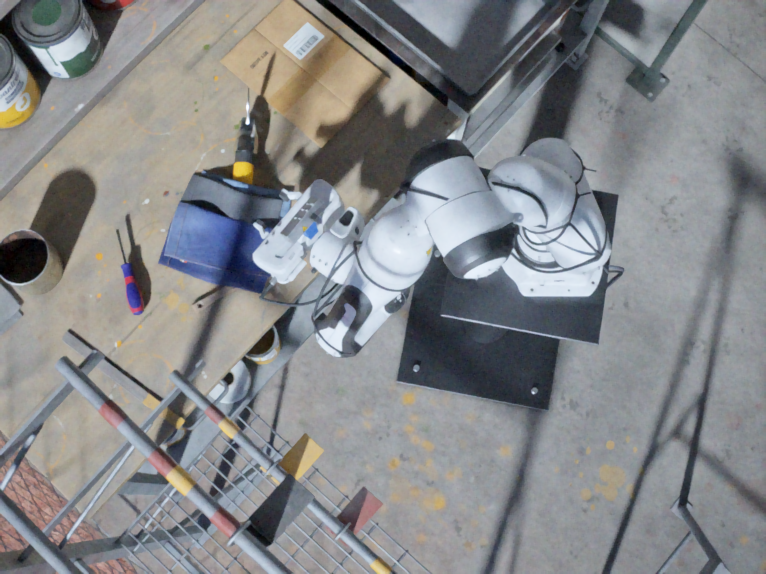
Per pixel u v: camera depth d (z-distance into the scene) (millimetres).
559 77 2950
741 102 2944
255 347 2535
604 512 2655
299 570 2608
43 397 1809
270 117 1944
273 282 1719
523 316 1967
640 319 2781
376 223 1447
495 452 2689
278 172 1918
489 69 1974
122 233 1884
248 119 1891
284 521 1050
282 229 1742
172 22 1470
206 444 1696
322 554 2619
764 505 2664
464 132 2410
